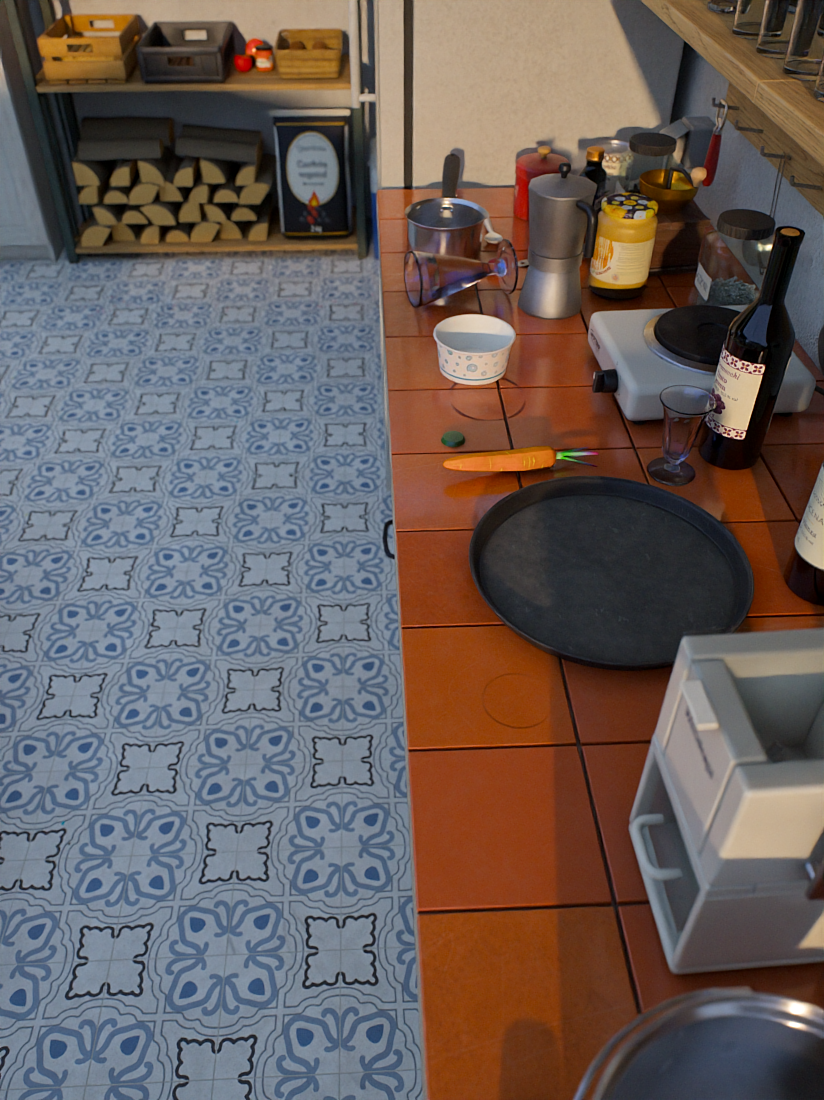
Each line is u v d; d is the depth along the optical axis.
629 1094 0.504
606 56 1.759
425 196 1.822
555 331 1.409
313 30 3.547
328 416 2.897
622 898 0.720
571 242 1.364
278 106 3.784
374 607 2.261
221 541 2.445
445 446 1.179
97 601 2.273
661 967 0.680
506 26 1.718
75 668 2.110
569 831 0.764
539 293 1.422
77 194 3.813
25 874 1.728
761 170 1.510
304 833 1.794
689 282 1.537
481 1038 0.642
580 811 0.779
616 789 0.795
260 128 3.837
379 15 1.696
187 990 1.569
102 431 2.830
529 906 0.717
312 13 3.568
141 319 3.375
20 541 2.442
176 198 3.655
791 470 1.143
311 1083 1.461
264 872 1.732
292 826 1.806
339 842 1.780
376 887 1.710
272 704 2.033
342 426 2.855
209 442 2.788
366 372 3.098
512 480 1.126
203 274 3.659
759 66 1.013
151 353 3.189
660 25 1.729
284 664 2.121
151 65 3.285
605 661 0.878
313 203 3.665
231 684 2.076
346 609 2.255
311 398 2.975
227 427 2.849
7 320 3.366
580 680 0.887
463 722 0.849
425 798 0.788
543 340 1.388
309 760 1.922
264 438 2.804
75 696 2.048
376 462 2.713
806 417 1.232
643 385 1.176
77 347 3.219
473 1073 0.626
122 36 3.282
